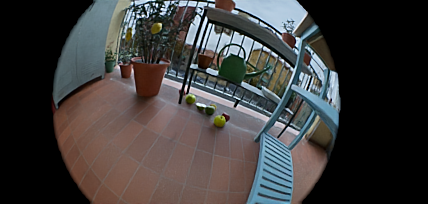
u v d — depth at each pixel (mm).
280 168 295
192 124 618
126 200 140
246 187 301
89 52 384
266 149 418
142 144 390
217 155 459
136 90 703
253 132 707
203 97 989
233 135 624
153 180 268
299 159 445
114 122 416
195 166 380
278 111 465
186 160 396
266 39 493
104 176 167
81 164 109
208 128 625
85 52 330
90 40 318
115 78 826
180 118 634
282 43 370
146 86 656
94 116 363
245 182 328
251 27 442
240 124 760
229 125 711
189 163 387
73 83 297
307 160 401
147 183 247
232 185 314
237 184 319
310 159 399
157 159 357
